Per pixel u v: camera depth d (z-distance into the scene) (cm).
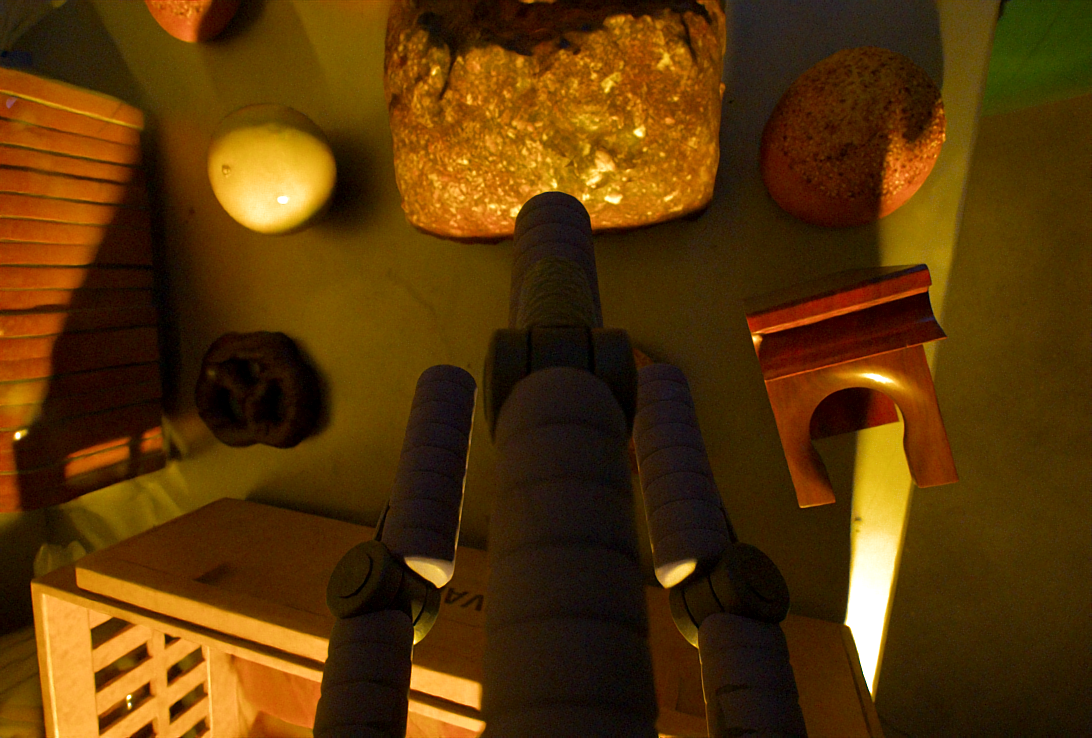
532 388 6.1
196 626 28.0
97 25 42.6
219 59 39.6
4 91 33.4
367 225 37.6
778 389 21.5
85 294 38.6
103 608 29.6
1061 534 101.6
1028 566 103.9
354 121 37.0
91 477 39.6
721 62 26.4
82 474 39.2
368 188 37.3
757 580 9.9
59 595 30.6
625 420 6.5
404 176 29.6
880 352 17.8
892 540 30.3
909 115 24.8
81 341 38.3
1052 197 95.9
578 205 10.6
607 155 25.2
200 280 42.7
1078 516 100.5
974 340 102.0
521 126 25.1
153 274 42.7
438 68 25.6
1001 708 108.2
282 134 32.3
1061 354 98.3
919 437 20.5
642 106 24.6
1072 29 78.3
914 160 25.3
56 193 36.1
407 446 12.1
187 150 41.5
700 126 25.7
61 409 37.3
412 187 29.5
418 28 26.1
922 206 27.9
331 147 35.2
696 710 24.1
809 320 18.8
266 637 26.5
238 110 33.1
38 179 34.6
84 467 39.3
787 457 21.7
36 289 36.5
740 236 30.7
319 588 31.8
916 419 20.5
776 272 30.4
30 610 51.7
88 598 29.9
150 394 43.2
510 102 24.9
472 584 32.8
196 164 41.4
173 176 42.2
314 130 33.8
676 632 29.4
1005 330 100.4
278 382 39.7
